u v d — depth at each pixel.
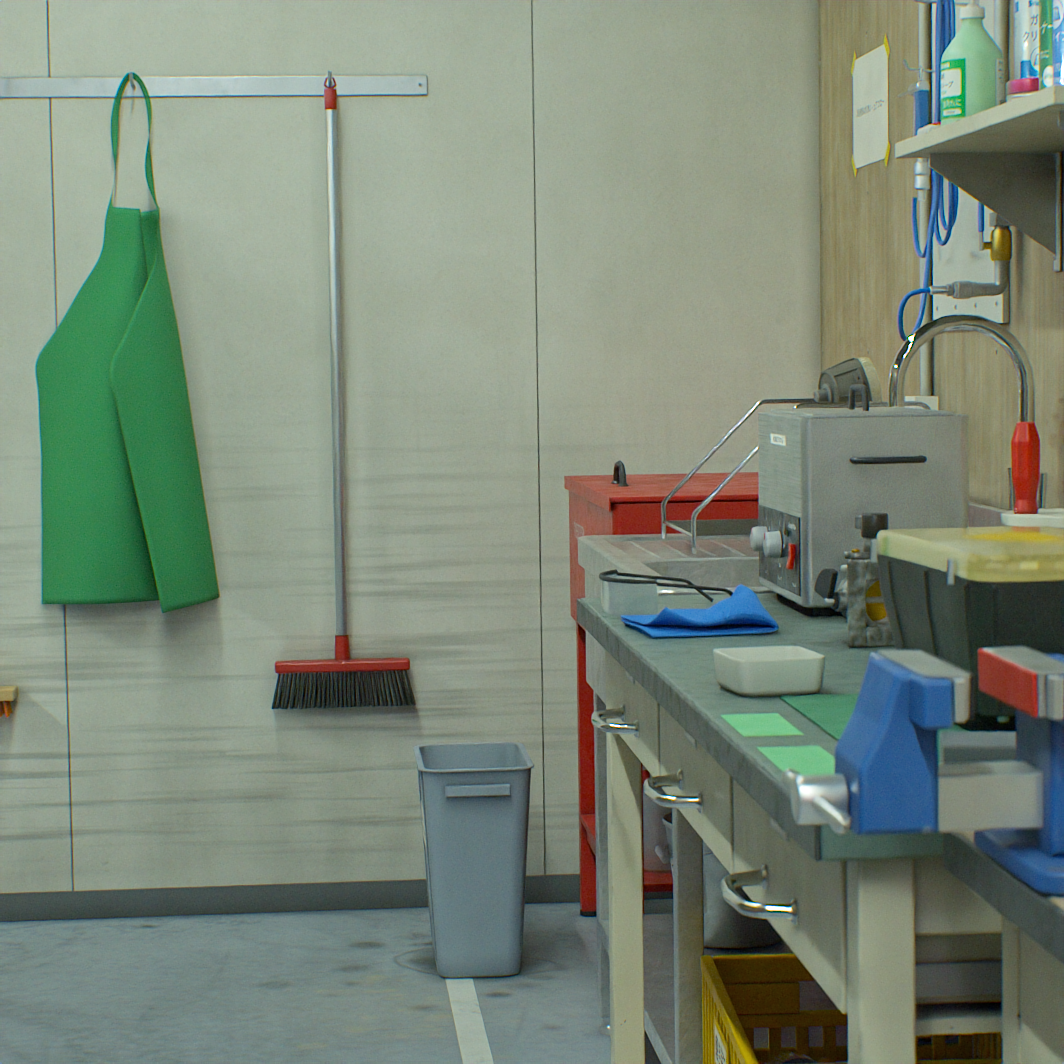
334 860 5.241
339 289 5.113
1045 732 1.471
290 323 5.153
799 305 5.242
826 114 5.141
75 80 5.077
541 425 5.213
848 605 2.623
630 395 5.225
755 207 5.220
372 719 5.226
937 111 3.893
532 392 5.207
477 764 4.903
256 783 5.215
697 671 2.452
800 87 5.210
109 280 5.049
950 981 1.763
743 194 5.216
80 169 5.094
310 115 5.127
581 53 5.166
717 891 3.999
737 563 3.761
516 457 5.214
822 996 3.719
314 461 5.178
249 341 5.149
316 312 5.156
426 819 4.639
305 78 5.117
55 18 5.069
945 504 2.918
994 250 3.739
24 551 5.139
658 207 5.202
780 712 2.167
